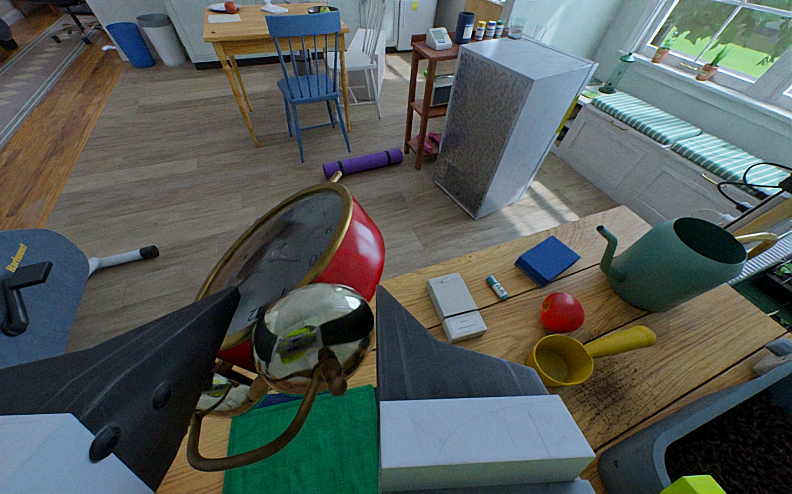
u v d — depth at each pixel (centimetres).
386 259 157.0
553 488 5.0
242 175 198.5
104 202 176.4
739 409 32.3
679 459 30.2
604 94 206.7
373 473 32.0
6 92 260.7
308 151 220.4
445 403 5.3
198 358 8.5
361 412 35.7
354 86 263.0
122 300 135.3
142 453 6.4
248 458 8.4
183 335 7.8
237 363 11.7
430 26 358.0
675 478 28.8
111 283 140.8
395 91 296.3
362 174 204.7
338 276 11.1
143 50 299.8
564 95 129.2
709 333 44.9
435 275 49.8
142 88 277.5
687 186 157.8
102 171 195.2
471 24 156.5
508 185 166.0
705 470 28.7
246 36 164.2
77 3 337.4
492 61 122.8
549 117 136.0
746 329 45.6
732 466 29.5
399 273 151.5
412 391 5.8
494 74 124.5
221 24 174.2
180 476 31.4
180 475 31.5
